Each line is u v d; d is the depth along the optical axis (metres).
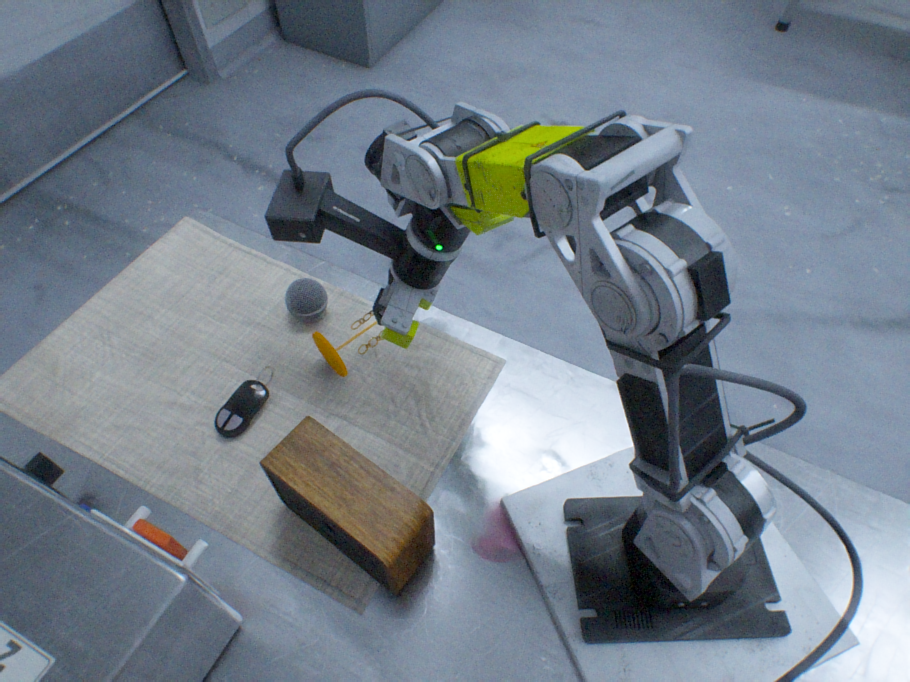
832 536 0.608
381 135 0.564
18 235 2.026
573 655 0.533
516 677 0.533
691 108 2.490
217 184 2.187
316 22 2.580
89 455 0.646
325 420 0.673
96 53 2.193
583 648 0.533
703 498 0.434
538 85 2.573
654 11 2.940
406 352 0.728
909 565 0.594
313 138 2.347
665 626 0.536
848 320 1.864
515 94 2.534
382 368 0.714
